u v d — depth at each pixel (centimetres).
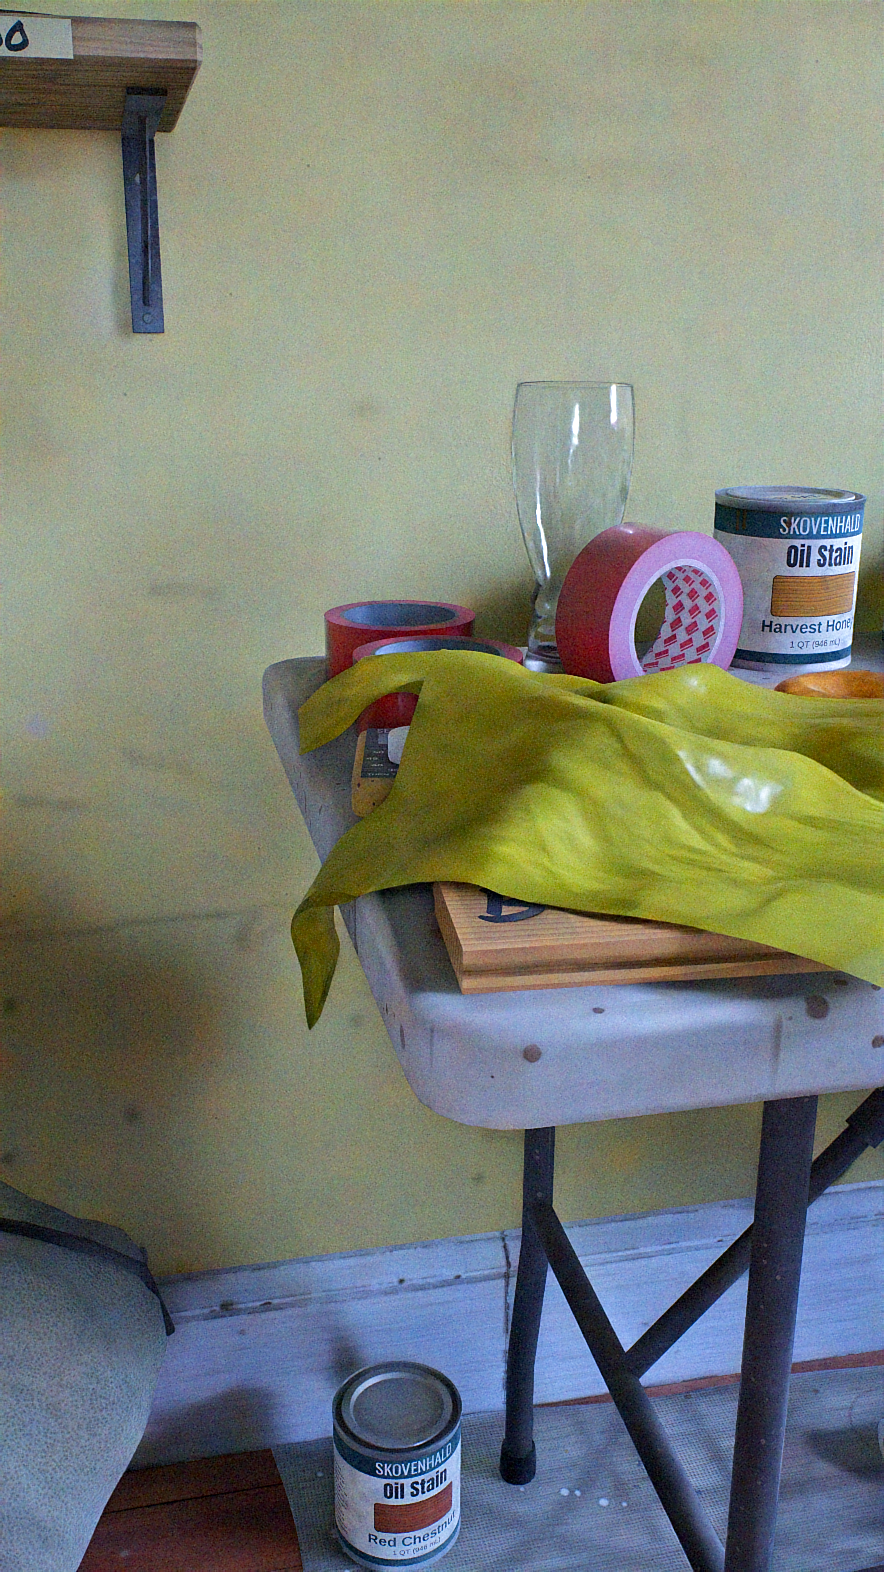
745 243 109.5
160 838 113.7
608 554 89.2
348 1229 128.8
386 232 103.5
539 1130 112.5
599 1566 119.1
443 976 56.5
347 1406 119.6
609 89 103.9
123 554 106.4
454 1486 119.6
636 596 87.9
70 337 101.0
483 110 102.4
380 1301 129.3
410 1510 116.7
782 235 110.0
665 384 111.5
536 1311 120.0
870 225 111.2
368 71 100.0
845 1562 119.7
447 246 104.7
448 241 104.7
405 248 104.1
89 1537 65.8
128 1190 122.7
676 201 107.4
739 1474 75.1
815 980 56.4
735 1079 54.9
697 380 112.0
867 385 115.2
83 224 99.0
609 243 107.3
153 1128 121.4
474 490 110.7
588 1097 53.7
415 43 100.1
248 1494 126.5
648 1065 53.8
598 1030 53.1
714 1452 131.0
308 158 100.9
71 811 111.4
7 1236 67.0
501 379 108.6
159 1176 122.9
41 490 103.7
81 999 116.4
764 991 55.5
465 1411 135.3
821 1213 137.6
